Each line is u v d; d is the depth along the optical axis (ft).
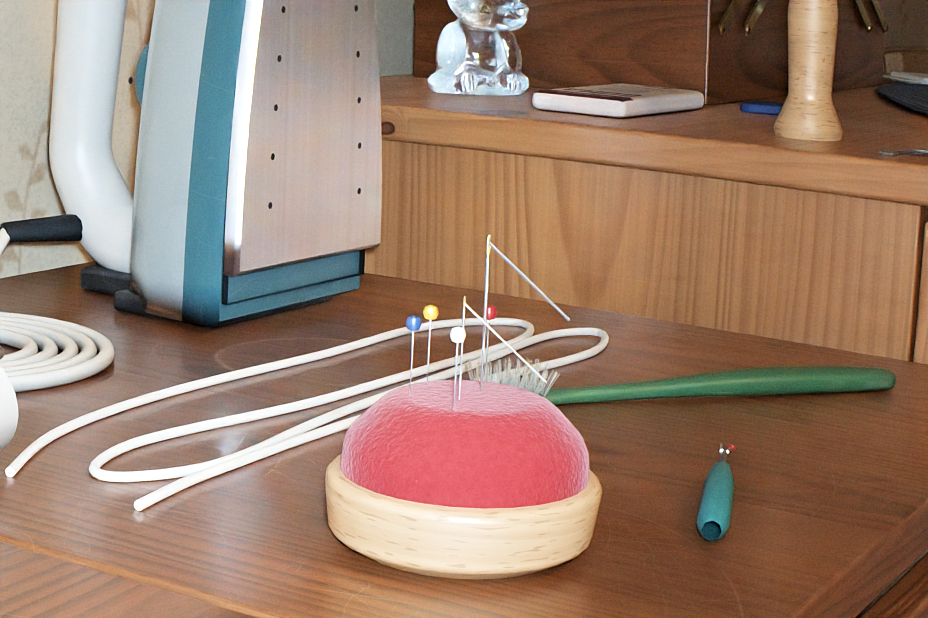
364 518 1.603
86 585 1.578
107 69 2.839
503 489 1.555
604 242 2.884
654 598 1.527
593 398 2.187
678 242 2.794
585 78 3.488
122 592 1.561
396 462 1.589
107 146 2.885
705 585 1.554
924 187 2.473
